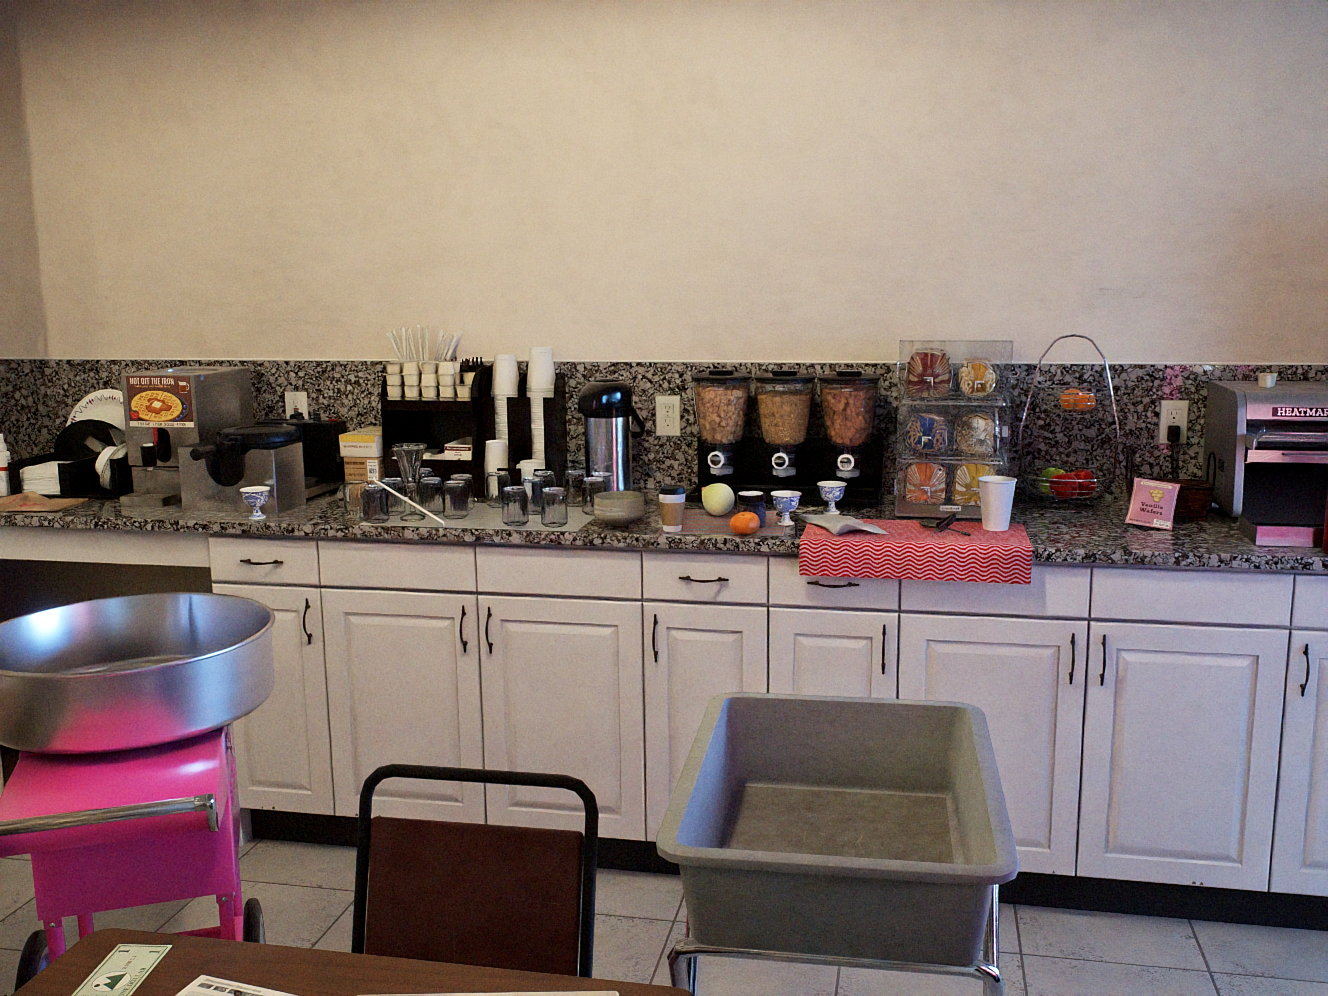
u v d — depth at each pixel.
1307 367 3.187
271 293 3.734
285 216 3.681
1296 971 2.745
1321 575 2.699
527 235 3.547
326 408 3.746
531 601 3.070
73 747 2.063
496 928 1.719
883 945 1.357
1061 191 3.244
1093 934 2.905
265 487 3.236
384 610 3.154
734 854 1.341
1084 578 2.795
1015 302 3.317
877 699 1.812
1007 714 2.887
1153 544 2.809
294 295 3.721
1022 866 2.945
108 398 3.767
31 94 3.771
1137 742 2.839
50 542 3.330
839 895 1.346
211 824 1.900
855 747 1.807
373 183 3.609
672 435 3.546
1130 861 2.892
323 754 3.266
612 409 3.333
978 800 1.528
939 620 2.877
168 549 3.263
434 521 3.148
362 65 3.552
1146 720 2.826
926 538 2.892
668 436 3.553
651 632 3.023
